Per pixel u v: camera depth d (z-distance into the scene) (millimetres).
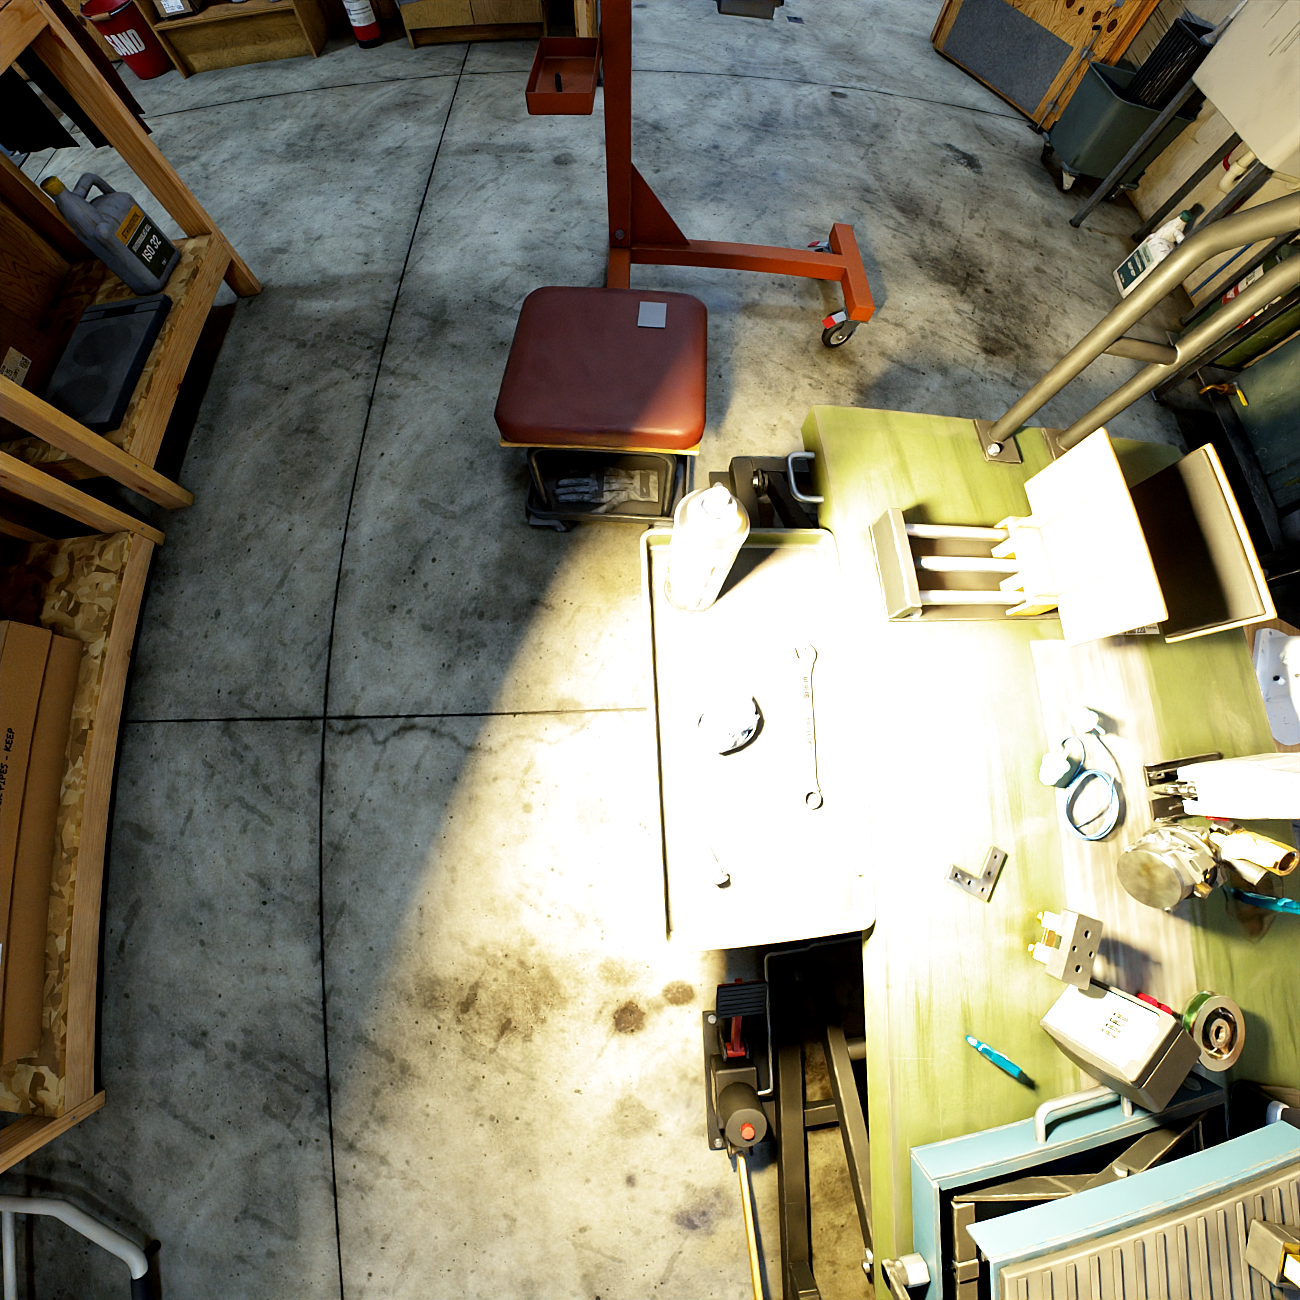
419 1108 823
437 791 975
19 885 719
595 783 997
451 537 1099
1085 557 442
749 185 1470
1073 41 1467
